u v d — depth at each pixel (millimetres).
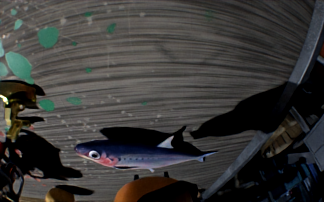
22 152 214
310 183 2390
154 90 165
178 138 237
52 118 173
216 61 145
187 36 123
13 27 83
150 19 109
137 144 197
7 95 121
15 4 68
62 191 323
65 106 163
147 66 143
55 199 294
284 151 2793
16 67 111
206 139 251
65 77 137
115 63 136
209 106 193
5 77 116
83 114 176
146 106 181
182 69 149
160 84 160
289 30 107
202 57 140
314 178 2399
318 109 1002
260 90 181
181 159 249
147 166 220
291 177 2297
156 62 141
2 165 196
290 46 124
